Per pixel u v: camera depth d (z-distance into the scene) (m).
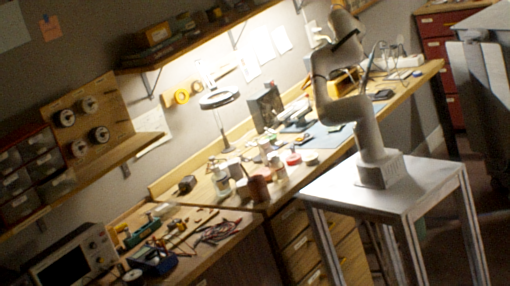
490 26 3.225
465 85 3.366
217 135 3.099
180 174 2.915
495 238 3.254
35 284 2.183
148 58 2.587
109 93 2.527
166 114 2.900
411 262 2.104
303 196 2.406
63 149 2.393
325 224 2.441
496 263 3.071
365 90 3.070
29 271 2.166
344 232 2.741
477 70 3.230
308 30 3.508
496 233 3.289
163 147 2.888
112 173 2.712
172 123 2.922
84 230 2.330
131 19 2.774
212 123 3.078
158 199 2.810
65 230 2.562
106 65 2.692
